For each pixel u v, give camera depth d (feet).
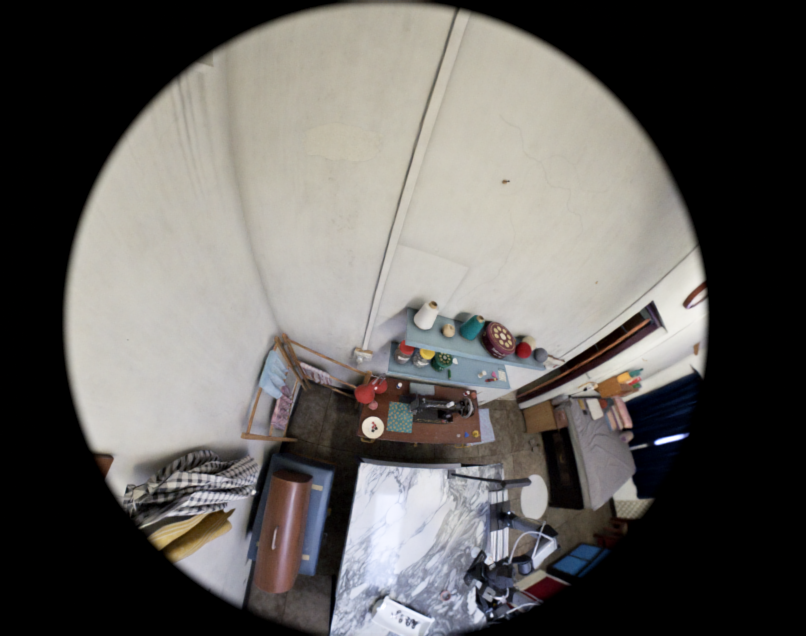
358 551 1.515
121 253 0.394
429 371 2.743
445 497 2.368
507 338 2.078
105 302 0.348
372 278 2.027
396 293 2.161
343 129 0.876
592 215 0.913
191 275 1.027
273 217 1.483
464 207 1.272
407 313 2.243
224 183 1.006
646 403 3.425
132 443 0.443
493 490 2.483
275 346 2.826
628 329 5.399
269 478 2.353
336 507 3.277
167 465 0.643
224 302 1.561
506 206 1.167
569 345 2.492
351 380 4.784
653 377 3.449
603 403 4.627
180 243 0.824
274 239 1.694
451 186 1.156
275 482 1.892
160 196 0.519
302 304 2.526
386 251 1.736
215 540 0.908
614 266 1.162
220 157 0.819
